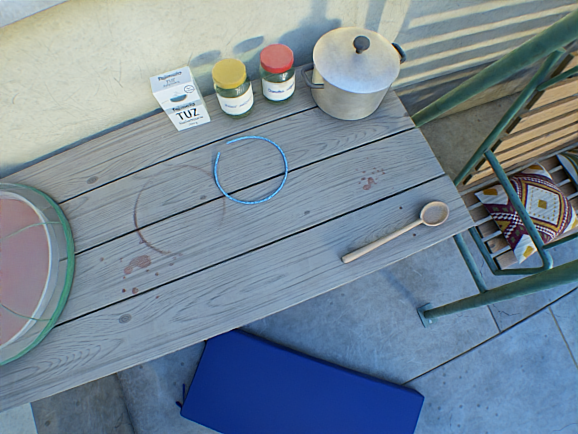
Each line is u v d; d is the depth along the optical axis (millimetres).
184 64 550
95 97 532
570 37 347
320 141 609
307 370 1096
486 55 962
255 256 550
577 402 1111
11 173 620
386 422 1043
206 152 603
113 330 515
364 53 514
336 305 1235
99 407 983
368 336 1202
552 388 1129
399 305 1232
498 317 1214
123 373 1163
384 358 1179
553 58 474
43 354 503
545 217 808
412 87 1015
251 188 584
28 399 482
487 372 1154
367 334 1204
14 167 607
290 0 496
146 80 549
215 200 578
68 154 607
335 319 1221
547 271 539
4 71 400
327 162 597
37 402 755
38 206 577
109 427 984
